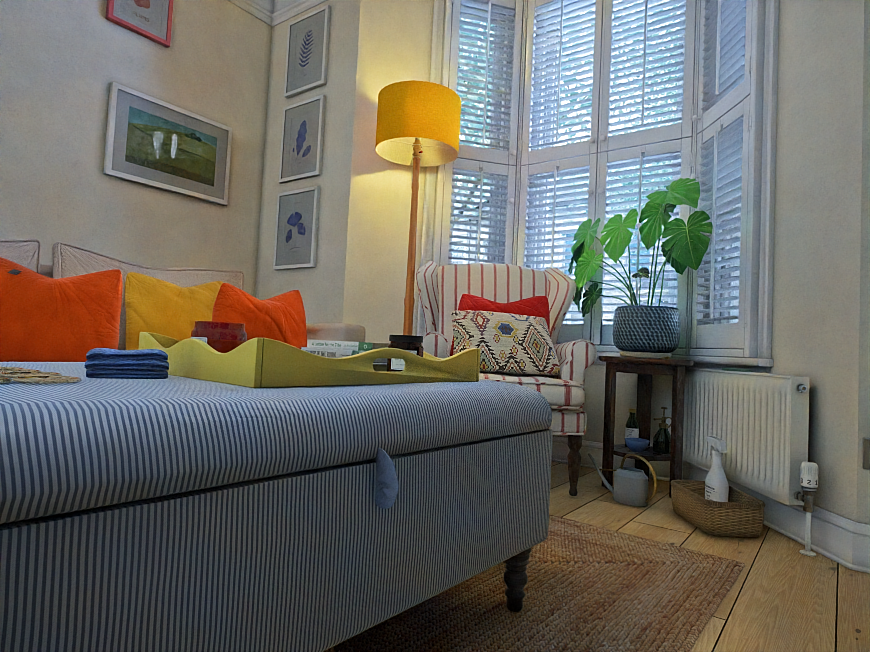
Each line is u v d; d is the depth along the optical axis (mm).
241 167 3143
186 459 561
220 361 838
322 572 700
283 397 704
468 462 944
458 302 2592
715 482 1907
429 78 2947
